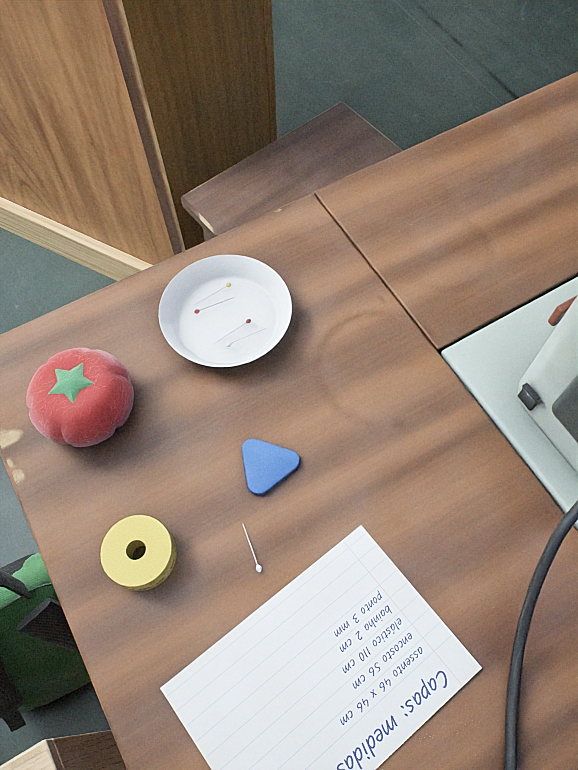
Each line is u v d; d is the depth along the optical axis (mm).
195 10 847
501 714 357
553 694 361
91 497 414
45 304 1388
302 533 403
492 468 420
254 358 442
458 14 1807
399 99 1658
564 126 557
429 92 1668
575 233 505
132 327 470
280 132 1609
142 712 359
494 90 1670
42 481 419
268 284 478
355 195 524
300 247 501
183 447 429
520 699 360
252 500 412
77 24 842
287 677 366
